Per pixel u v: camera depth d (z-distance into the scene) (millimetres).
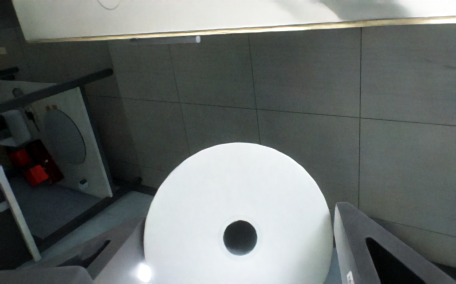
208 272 121
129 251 112
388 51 1181
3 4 2296
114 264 100
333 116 1381
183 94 1763
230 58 1528
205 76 1642
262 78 1483
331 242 125
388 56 1188
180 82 1741
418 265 100
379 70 1221
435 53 1111
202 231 122
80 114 1879
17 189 2448
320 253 124
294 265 123
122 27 502
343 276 123
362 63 1242
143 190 2208
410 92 1196
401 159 1306
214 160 126
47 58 2276
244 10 390
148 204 2060
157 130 1981
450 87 1127
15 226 1625
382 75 1222
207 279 120
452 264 1365
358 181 1439
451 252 1347
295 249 123
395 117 1256
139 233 122
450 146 1197
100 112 2204
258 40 1422
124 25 498
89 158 2013
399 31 1140
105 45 1926
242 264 122
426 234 1372
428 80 1152
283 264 123
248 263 122
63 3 549
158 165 2106
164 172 2102
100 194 2113
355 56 1245
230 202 124
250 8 385
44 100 2020
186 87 1733
